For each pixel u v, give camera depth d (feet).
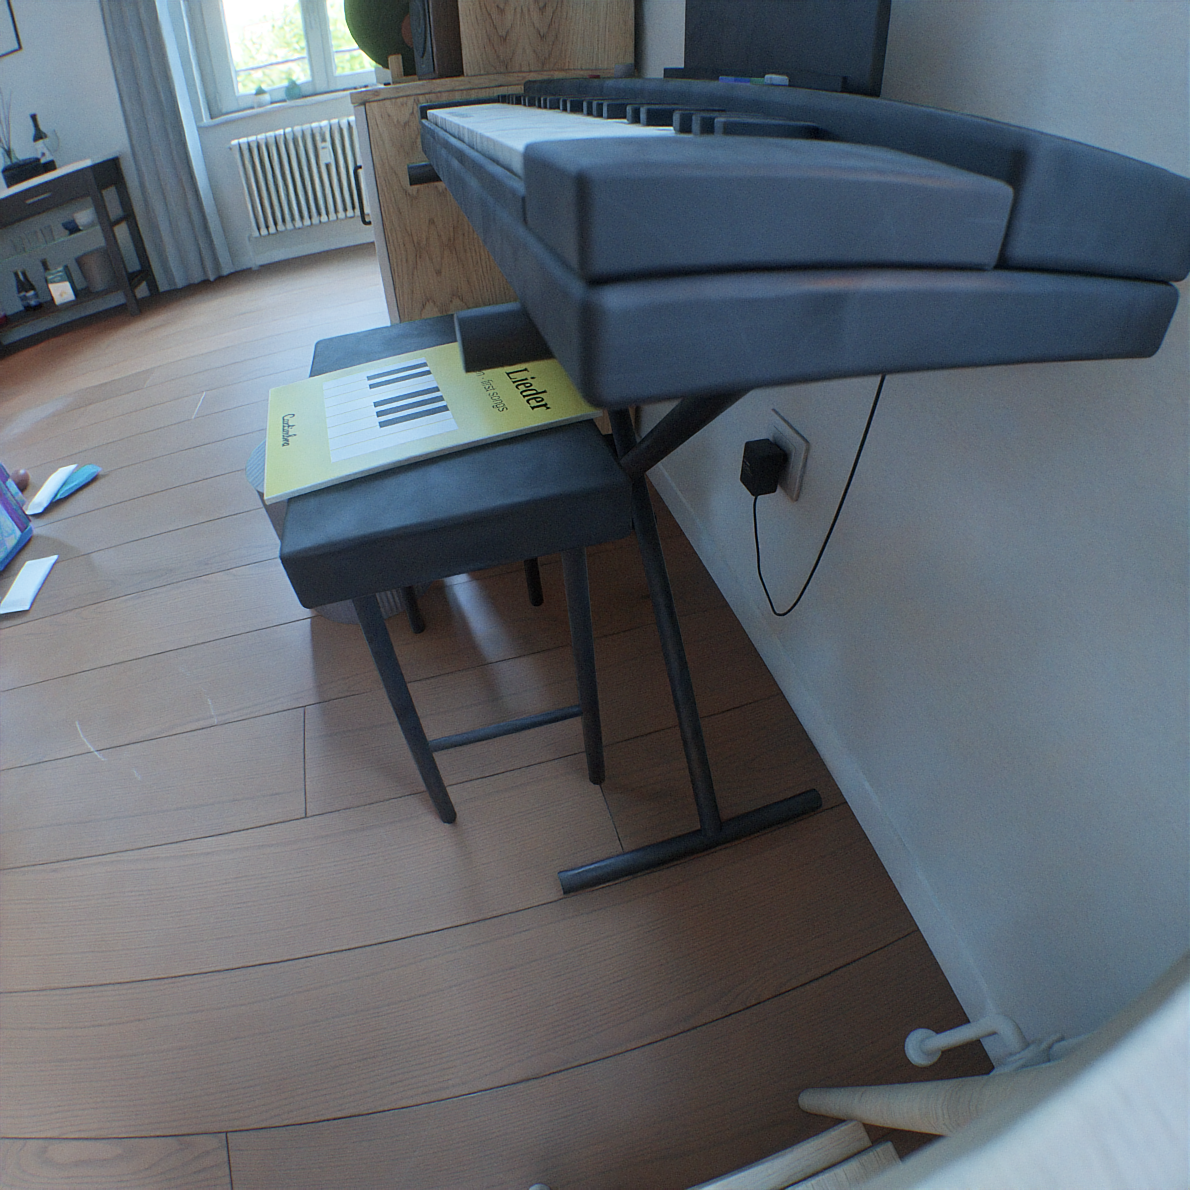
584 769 2.691
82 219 6.968
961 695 1.765
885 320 0.586
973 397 1.472
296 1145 1.551
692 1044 1.867
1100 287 0.638
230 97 7.542
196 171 7.539
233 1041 1.787
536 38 2.425
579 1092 1.754
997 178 0.535
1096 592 1.226
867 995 1.947
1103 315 0.667
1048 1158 0.203
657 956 2.104
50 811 2.385
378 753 2.737
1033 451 1.325
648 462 1.779
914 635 1.946
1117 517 1.133
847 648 2.369
